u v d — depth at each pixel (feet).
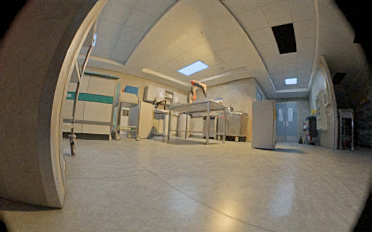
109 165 1.991
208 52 9.929
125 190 1.211
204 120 15.636
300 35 3.933
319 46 3.256
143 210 0.899
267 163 2.643
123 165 2.141
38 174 0.437
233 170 2.241
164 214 0.881
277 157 3.333
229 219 0.793
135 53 9.660
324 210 0.384
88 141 4.546
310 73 7.419
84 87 4.710
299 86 11.281
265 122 5.799
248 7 3.938
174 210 0.956
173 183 1.594
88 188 1.023
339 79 4.558
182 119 16.203
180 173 2.042
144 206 0.965
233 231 0.635
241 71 11.629
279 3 2.561
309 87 9.574
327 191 0.615
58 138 0.741
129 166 2.138
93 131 5.194
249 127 12.697
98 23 5.269
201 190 1.403
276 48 6.684
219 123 13.417
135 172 1.867
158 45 8.655
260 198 1.057
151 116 9.851
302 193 0.870
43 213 0.345
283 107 16.367
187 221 0.802
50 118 0.539
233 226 0.693
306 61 6.139
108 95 5.633
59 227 0.342
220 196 1.228
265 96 16.788
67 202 0.642
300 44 4.752
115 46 8.683
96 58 9.698
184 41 8.633
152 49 9.214
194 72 14.522
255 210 0.853
